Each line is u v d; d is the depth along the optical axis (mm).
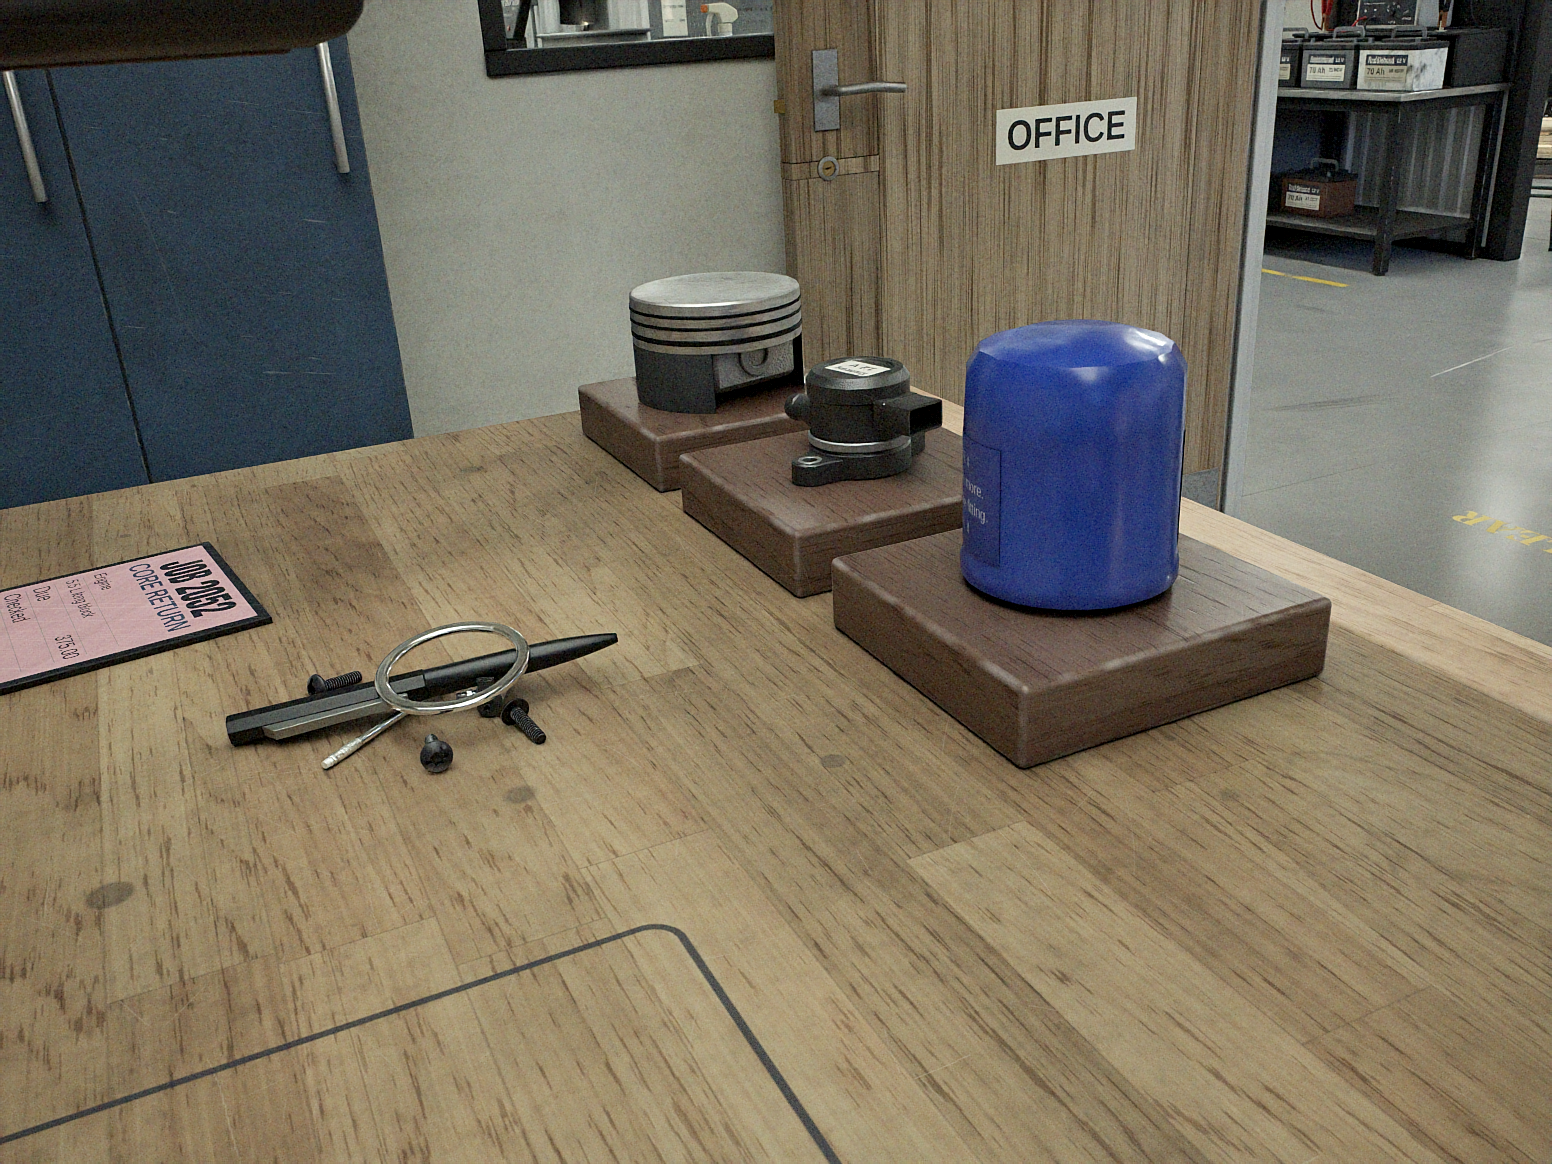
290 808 432
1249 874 374
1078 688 426
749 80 2297
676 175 2298
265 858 406
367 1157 297
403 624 560
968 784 424
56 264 1514
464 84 2101
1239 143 2555
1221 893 367
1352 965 337
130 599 592
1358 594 538
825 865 388
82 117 1477
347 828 419
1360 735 439
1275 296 5222
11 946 373
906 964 346
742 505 594
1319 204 5871
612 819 416
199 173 1545
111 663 537
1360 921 353
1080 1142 290
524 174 2188
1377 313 4873
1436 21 5480
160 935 374
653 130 2255
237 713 471
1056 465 441
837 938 358
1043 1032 321
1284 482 3293
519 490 712
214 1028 338
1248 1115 294
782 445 660
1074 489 443
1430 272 5483
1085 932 354
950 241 2354
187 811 434
